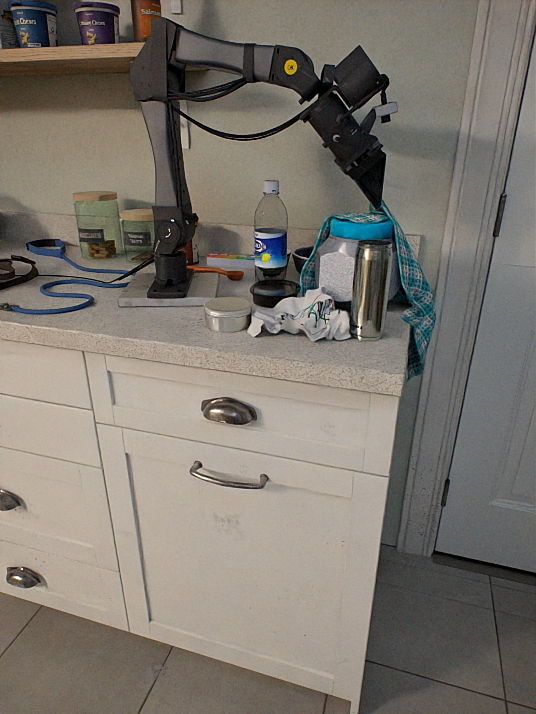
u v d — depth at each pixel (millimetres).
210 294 967
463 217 1120
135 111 1262
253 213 1277
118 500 1010
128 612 1157
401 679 1190
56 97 1310
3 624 1317
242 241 1295
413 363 1024
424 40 1024
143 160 1308
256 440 844
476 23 973
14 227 1492
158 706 1131
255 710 1124
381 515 829
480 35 976
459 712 1122
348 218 888
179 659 1232
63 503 1079
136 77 845
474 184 1087
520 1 943
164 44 811
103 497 1020
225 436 861
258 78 810
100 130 1310
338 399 765
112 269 1211
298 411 805
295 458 835
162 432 901
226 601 1049
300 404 798
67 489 1057
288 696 1152
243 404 820
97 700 1142
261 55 793
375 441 775
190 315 909
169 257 975
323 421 798
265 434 833
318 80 785
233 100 1182
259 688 1168
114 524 1044
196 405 862
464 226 1127
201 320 885
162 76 828
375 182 880
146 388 880
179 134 913
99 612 1193
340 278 890
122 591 1132
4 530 1173
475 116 1034
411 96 1070
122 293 970
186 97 821
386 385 706
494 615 1350
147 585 1107
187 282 1008
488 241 1128
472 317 1208
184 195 944
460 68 1025
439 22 1005
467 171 1079
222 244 1315
